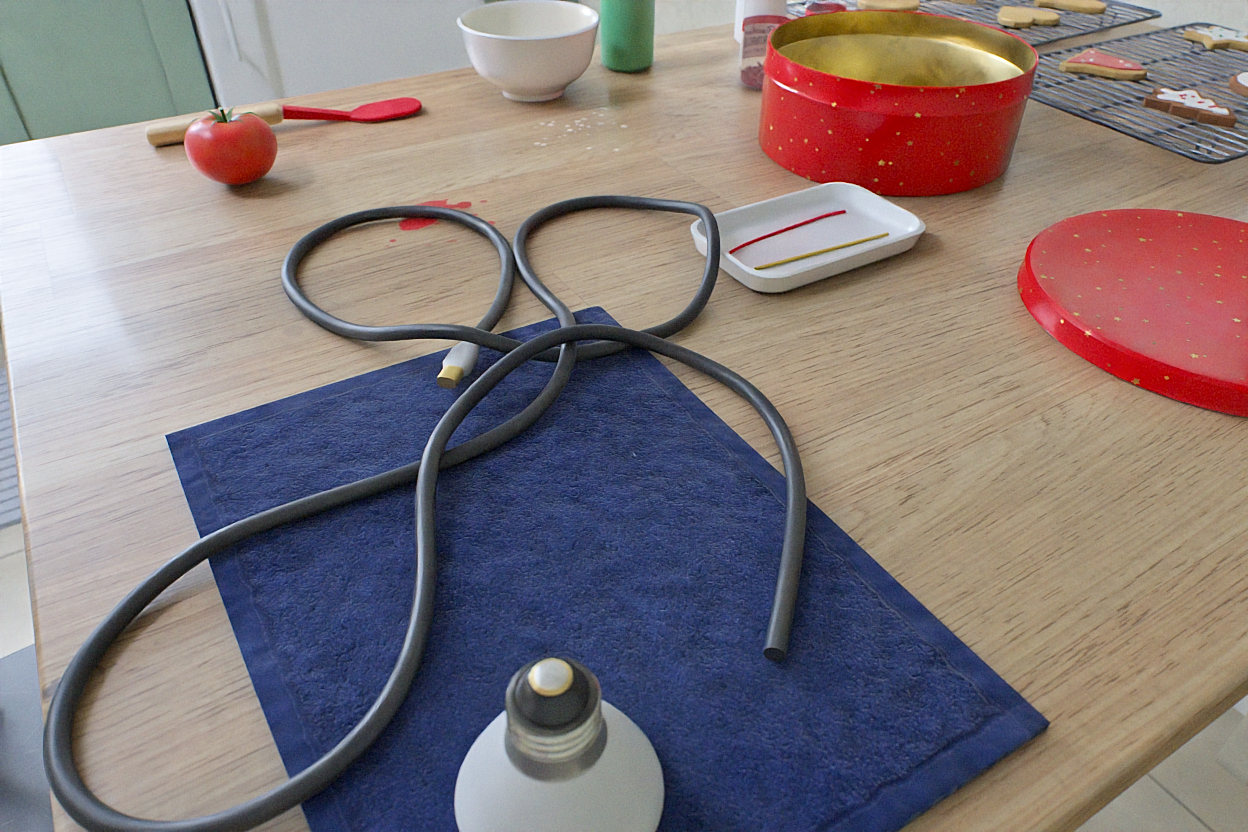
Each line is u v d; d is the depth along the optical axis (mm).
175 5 1633
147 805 273
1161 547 360
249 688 306
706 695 300
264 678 304
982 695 300
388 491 377
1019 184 637
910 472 395
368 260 544
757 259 539
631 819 253
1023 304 508
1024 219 593
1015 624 329
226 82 1710
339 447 399
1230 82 740
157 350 466
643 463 392
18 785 593
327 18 1743
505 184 632
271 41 1713
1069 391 443
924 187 614
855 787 274
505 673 306
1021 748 290
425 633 311
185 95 1719
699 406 424
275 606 328
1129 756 288
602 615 326
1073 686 308
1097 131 719
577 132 711
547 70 728
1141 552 358
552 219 589
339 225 567
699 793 272
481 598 332
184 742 289
